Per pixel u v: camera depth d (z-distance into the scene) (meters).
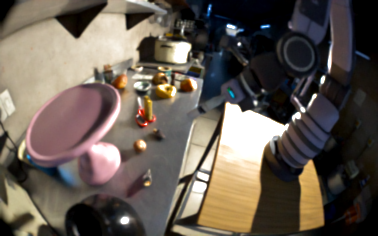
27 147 0.068
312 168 0.344
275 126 0.549
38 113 0.124
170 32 1.448
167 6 0.939
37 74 0.184
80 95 0.196
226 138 0.425
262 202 0.247
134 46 0.824
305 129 0.236
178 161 0.346
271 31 3.444
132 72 0.805
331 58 0.114
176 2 0.921
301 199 0.235
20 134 0.135
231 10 4.917
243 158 0.365
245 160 0.359
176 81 0.772
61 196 0.160
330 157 0.798
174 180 0.298
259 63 0.122
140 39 0.860
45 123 0.118
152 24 0.925
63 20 0.188
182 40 0.877
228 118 0.522
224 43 0.169
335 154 0.843
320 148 0.202
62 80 0.330
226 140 0.417
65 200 0.159
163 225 0.202
